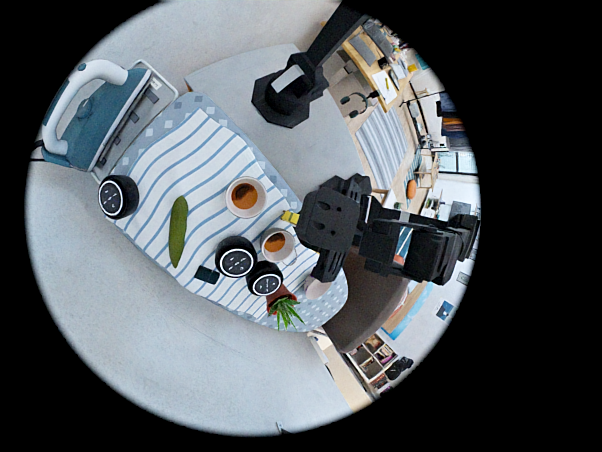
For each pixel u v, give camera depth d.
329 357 1.555
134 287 0.229
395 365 0.715
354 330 0.424
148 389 0.076
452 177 1.608
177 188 0.251
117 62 0.136
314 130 0.402
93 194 0.267
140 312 0.195
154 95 0.206
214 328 0.319
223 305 0.337
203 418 0.073
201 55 0.312
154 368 0.118
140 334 0.156
